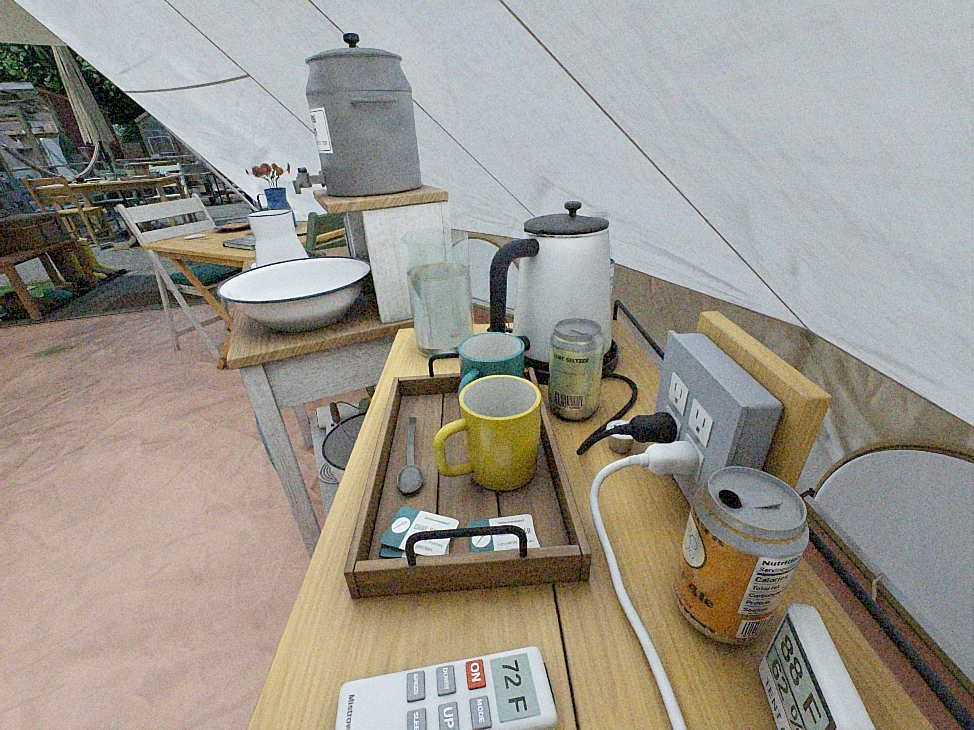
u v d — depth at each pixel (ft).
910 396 2.950
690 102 1.410
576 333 1.678
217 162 8.325
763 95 1.065
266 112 6.519
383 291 2.769
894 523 3.082
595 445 1.678
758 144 1.292
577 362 1.657
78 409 6.879
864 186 1.062
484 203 6.562
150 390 7.296
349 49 2.313
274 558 4.221
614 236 4.542
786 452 1.042
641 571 1.200
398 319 2.893
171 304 11.255
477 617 1.112
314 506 4.795
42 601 3.951
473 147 4.817
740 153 1.439
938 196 0.902
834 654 0.764
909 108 0.774
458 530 1.084
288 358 2.740
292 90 5.640
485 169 5.559
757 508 0.892
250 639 3.541
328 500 4.343
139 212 7.297
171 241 6.828
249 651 3.460
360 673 1.011
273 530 4.528
